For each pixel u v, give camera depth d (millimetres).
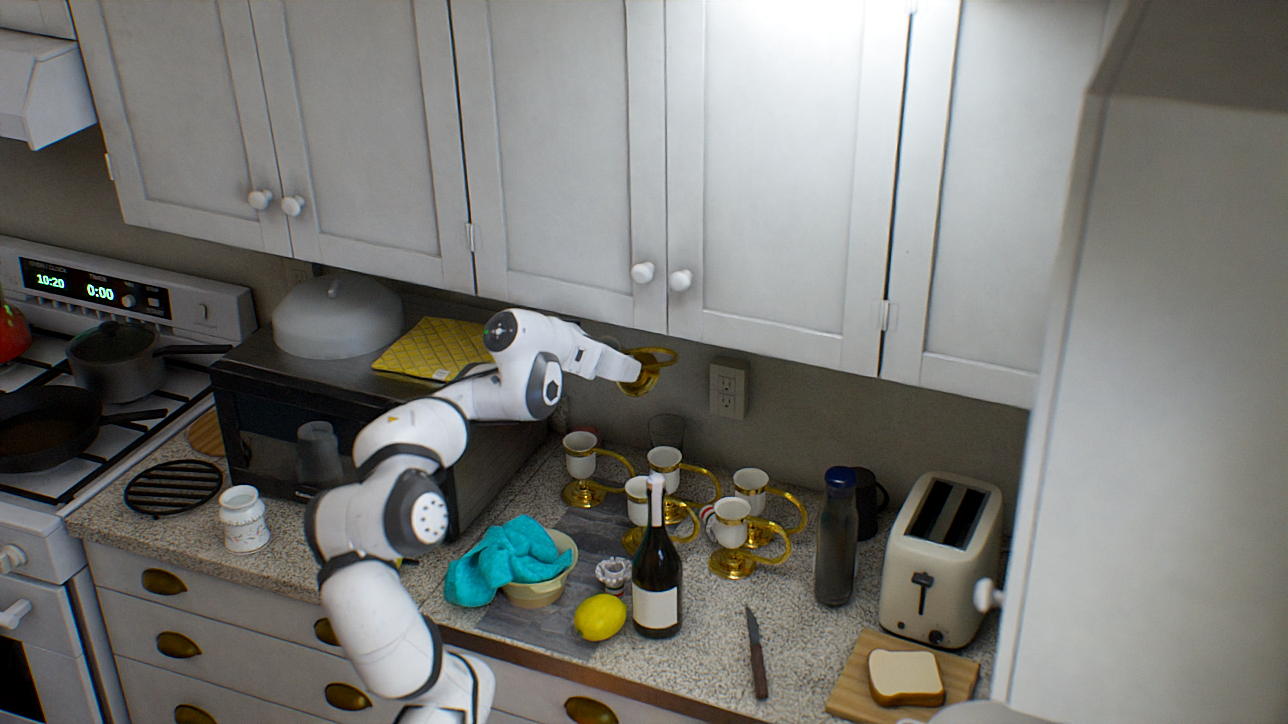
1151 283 1279
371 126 2343
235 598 2647
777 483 2767
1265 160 1190
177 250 3117
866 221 2060
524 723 2496
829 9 1934
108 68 2495
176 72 2450
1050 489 1426
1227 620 1422
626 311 2313
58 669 2858
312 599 2522
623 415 2852
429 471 2004
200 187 2562
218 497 2740
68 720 2937
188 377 3143
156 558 2638
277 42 2323
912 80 1929
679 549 2591
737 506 2517
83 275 3173
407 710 2006
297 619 2607
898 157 2010
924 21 1883
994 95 1903
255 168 2477
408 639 1912
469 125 2253
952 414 2545
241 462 2702
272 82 2368
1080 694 1539
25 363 3135
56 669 2861
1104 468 1391
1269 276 1236
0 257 3251
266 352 2647
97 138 3042
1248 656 1433
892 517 2672
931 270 2063
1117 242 1272
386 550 1897
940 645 2345
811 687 2287
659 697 2294
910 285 2083
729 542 2494
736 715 2243
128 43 2459
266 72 2363
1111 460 1383
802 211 2102
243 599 2640
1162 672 1483
